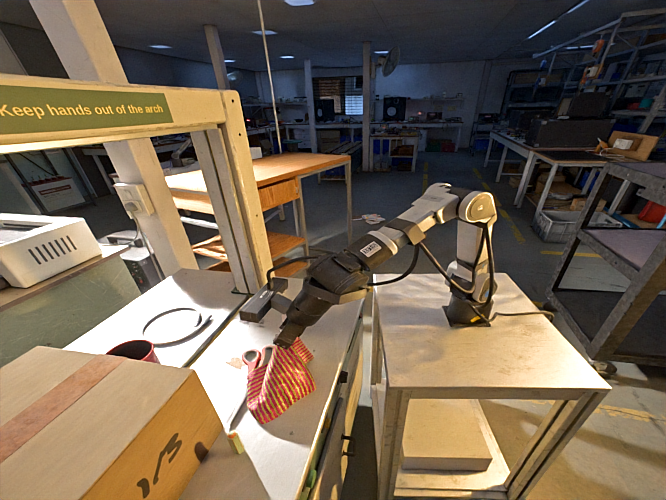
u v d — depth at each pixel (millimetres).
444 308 815
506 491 928
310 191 4573
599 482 1062
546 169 4382
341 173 4921
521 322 761
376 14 3230
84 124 382
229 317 862
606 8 3443
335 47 5025
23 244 984
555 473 1084
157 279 1511
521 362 646
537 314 788
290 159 2037
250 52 5308
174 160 2904
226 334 787
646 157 2581
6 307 939
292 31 3865
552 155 2940
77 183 4263
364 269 481
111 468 344
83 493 320
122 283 1335
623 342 1407
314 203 4024
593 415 1272
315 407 591
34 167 3788
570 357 656
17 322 996
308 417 573
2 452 361
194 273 1078
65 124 362
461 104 7691
